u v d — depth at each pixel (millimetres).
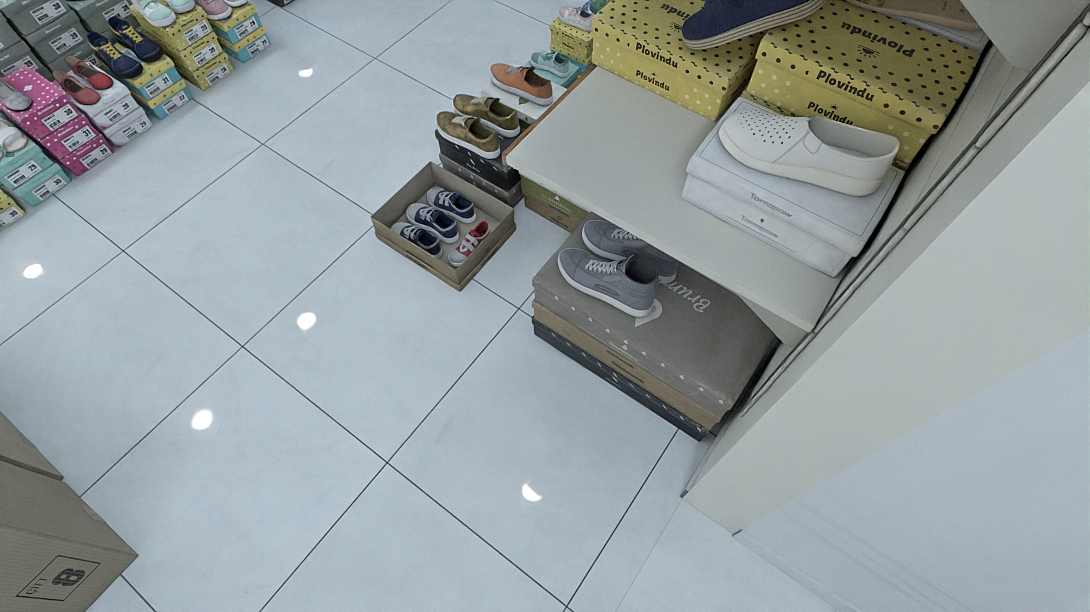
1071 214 481
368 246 1996
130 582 1486
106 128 2140
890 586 1197
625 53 1195
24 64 2065
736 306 1510
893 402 783
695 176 1018
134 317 1860
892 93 914
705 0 1149
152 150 2211
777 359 1269
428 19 2598
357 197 2101
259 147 2220
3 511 1181
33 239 2009
